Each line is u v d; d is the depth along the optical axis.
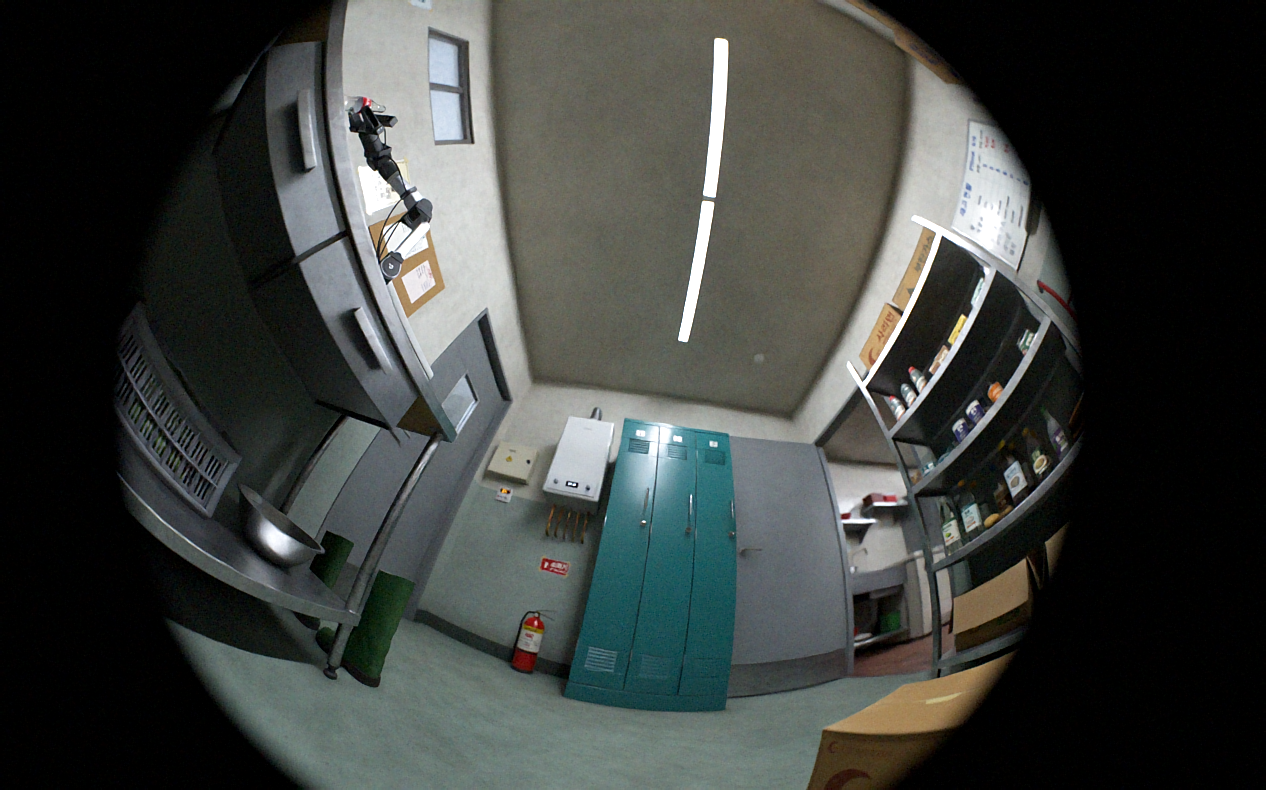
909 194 0.740
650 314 2.250
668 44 0.736
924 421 0.765
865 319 1.502
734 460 2.102
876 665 0.716
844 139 0.826
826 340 1.954
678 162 1.357
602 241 1.882
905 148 0.571
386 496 1.217
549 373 2.988
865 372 1.506
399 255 0.585
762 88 0.808
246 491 0.307
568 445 2.095
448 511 1.785
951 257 0.471
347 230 0.334
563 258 2.036
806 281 1.677
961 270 0.467
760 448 2.157
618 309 2.280
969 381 0.522
